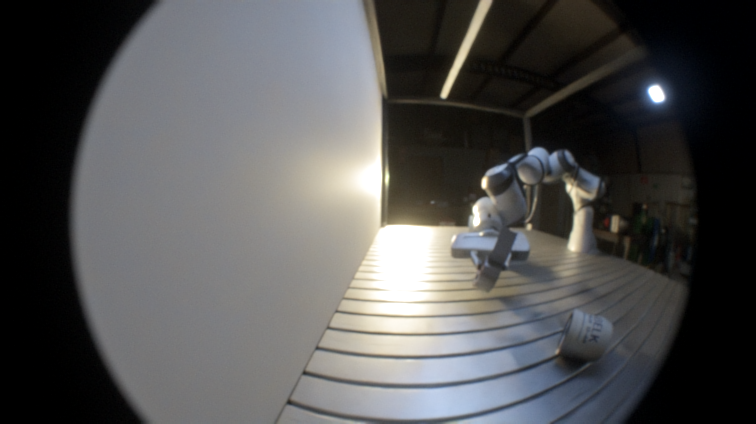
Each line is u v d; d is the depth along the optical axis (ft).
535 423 0.238
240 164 0.379
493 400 0.430
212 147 0.279
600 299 0.771
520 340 0.736
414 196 14.029
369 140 2.444
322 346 0.809
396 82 11.506
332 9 0.662
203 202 0.274
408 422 0.421
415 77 10.905
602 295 0.808
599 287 0.930
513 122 17.377
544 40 4.373
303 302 0.725
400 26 5.963
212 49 0.176
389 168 9.871
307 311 0.753
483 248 1.293
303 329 0.695
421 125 21.028
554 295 1.079
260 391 0.335
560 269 1.532
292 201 0.660
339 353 0.801
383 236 3.495
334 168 1.124
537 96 10.575
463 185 13.407
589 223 1.837
